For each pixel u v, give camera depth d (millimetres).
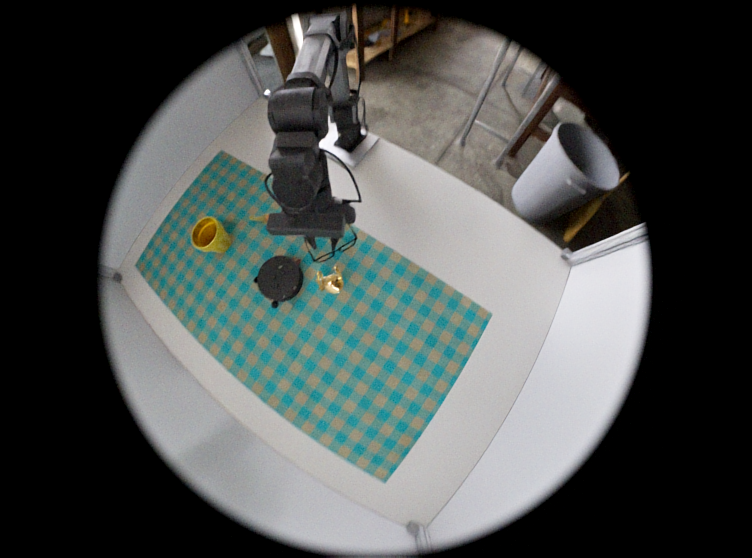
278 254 640
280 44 1364
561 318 565
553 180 1043
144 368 434
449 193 683
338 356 581
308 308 608
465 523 386
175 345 582
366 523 432
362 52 1455
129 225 608
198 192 692
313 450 528
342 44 321
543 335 590
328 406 554
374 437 536
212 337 588
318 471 515
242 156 722
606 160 957
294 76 228
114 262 607
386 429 541
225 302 610
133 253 648
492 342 588
